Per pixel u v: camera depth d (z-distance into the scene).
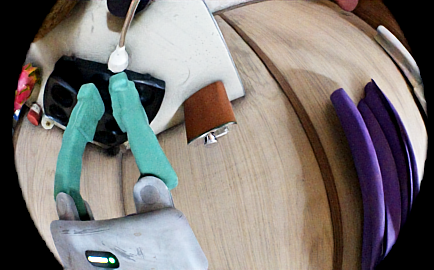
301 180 0.199
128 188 0.344
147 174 0.057
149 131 0.069
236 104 0.308
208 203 0.246
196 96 0.245
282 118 0.255
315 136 0.212
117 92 0.074
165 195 0.051
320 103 0.231
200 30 0.147
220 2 0.570
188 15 0.122
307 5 0.393
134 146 0.061
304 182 0.195
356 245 0.075
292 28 0.346
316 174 0.191
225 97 0.220
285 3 0.453
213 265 0.181
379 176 0.078
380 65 0.155
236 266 0.167
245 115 0.289
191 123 0.232
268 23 0.400
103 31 0.089
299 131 0.233
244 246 0.185
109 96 0.177
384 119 0.094
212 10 0.618
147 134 0.067
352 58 0.218
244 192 0.231
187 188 0.274
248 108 0.293
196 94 0.247
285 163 0.223
